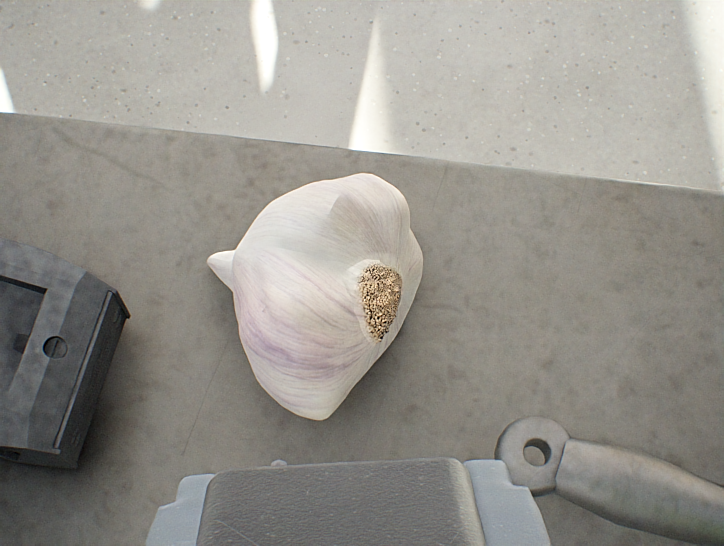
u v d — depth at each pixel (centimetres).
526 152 136.3
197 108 136.7
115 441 39.1
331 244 36.0
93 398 37.6
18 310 36.5
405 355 40.2
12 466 38.7
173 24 139.8
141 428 39.2
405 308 38.6
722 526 35.0
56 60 138.1
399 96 137.9
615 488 34.8
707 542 35.3
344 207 36.1
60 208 41.4
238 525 14.2
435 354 40.2
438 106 137.6
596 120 137.7
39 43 138.6
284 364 35.1
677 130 137.6
